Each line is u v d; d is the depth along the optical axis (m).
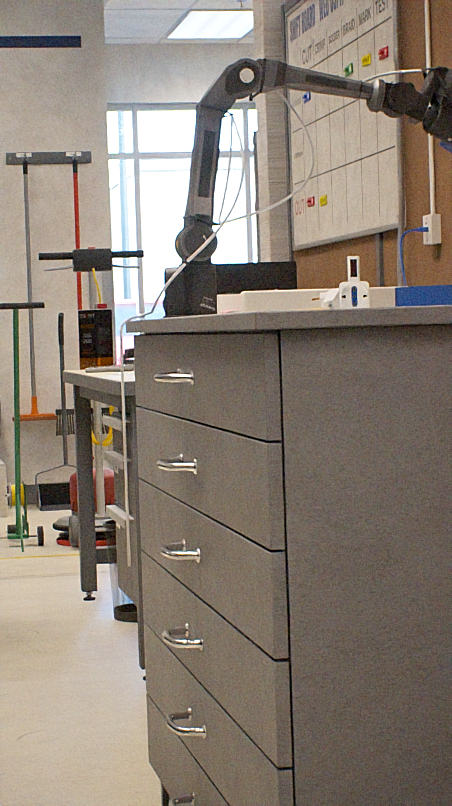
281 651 2.158
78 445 5.907
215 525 2.515
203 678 2.667
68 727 4.048
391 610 2.178
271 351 2.144
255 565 2.246
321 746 2.169
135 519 4.539
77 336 9.370
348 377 2.160
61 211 9.335
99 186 9.365
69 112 9.325
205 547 2.603
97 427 7.358
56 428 9.320
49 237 9.328
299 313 2.135
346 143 5.239
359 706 2.175
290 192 6.017
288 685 2.161
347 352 2.159
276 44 6.065
